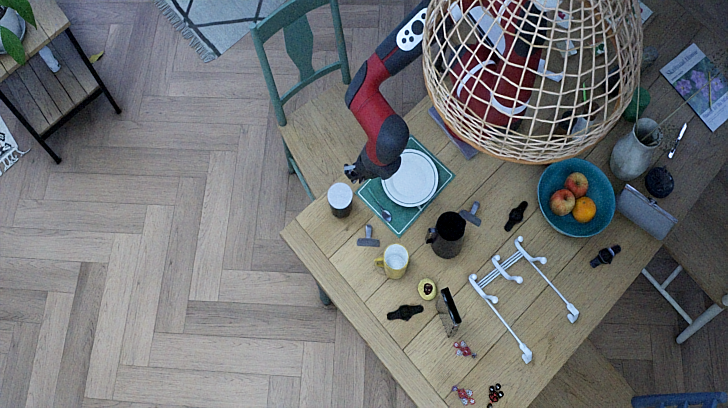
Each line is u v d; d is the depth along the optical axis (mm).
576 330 1822
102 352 2656
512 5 1324
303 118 2497
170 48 3237
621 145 1908
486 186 2012
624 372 2486
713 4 3140
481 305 1868
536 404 2032
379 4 3257
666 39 2182
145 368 2619
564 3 2265
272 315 2669
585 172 1953
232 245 2802
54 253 2844
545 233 1940
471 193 2006
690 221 2230
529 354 1757
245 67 3162
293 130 2479
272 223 2830
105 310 2726
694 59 2138
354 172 1715
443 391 1782
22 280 2803
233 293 2717
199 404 2549
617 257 1896
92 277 2788
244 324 2662
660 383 2458
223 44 3218
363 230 1982
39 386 2616
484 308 1864
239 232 2824
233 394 2556
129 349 2654
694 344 2504
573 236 1851
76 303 2746
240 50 3204
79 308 2737
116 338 2675
